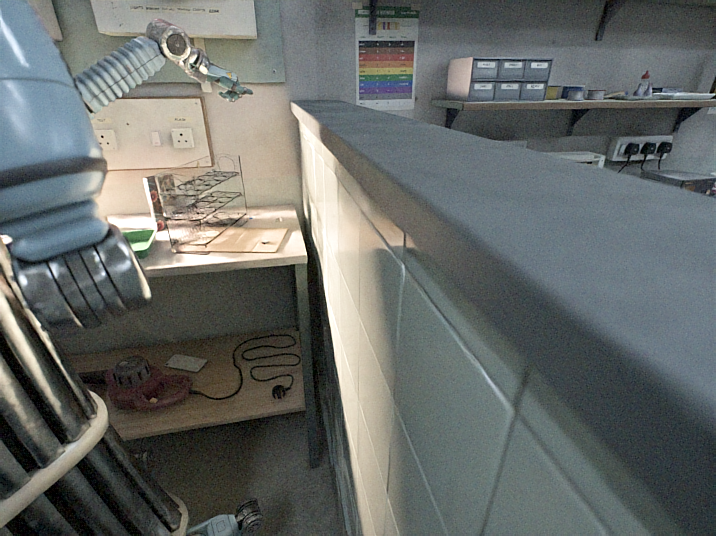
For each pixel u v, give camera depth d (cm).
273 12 103.1
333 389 90.8
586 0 121.3
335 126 50.5
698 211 17.8
